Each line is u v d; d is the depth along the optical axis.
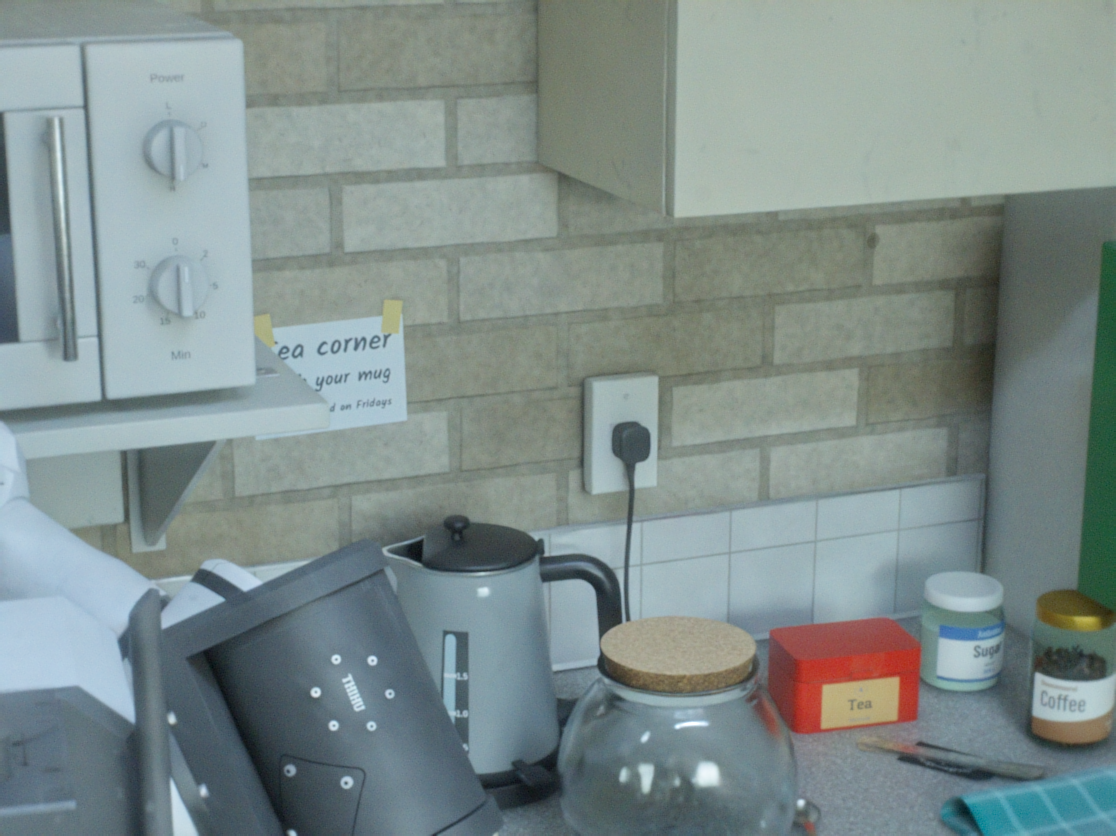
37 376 1.514
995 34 1.817
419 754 0.938
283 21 1.905
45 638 0.935
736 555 2.215
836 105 1.778
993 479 2.304
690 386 2.153
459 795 0.946
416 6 1.946
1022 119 1.849
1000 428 2.281
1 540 1.250
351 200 1.971
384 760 0.930
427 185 1.995
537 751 1.889
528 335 2.073
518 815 1.861
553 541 2.131
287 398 1.597
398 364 2.028
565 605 2.156
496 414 2.082
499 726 1.862
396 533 2.076
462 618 1.841
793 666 2.013
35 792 0.766
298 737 0.930
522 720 1.872
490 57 1.985
